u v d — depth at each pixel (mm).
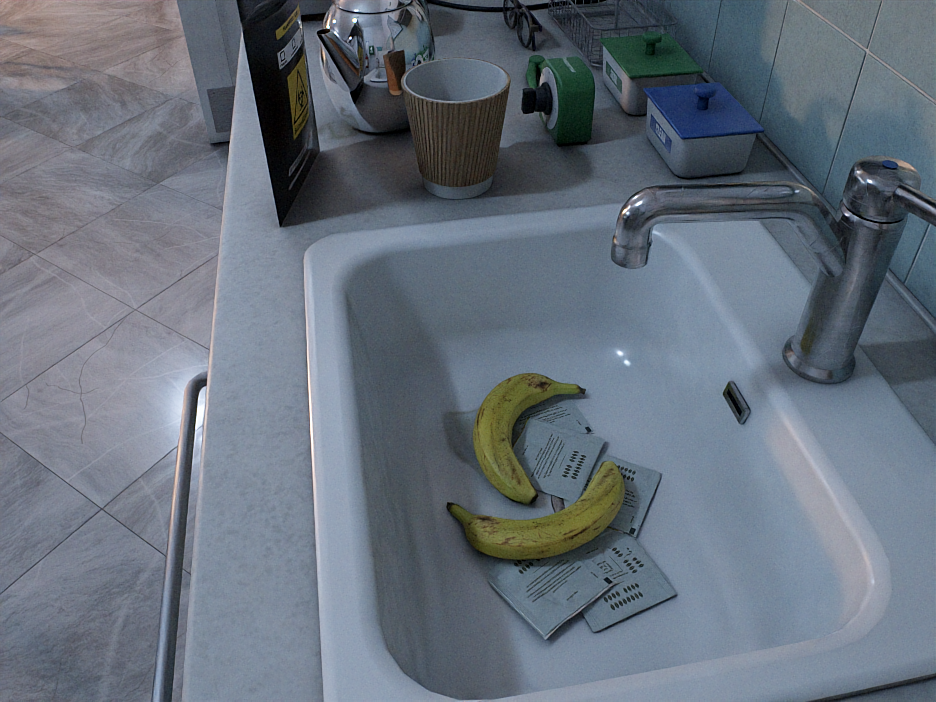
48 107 2982
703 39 1007
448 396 780
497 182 831
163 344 1978
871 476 531
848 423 567
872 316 667
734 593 610
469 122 740
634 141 892
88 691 1331
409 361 793
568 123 862
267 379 623
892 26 657
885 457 543
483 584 629
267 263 734
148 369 1913
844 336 571
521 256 763
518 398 740
